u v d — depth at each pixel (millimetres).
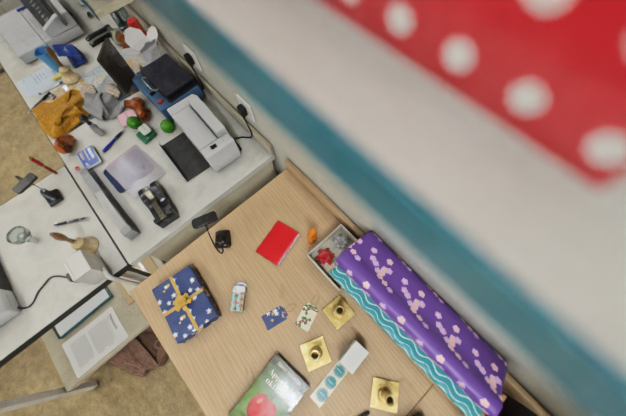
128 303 1612
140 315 1590
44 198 1165
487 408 635
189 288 937
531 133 108
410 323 713
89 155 1221
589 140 95
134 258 1055
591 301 89
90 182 1129
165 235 1085
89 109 1295
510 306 95
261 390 840
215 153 1090
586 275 92
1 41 1545
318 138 125
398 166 110
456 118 118
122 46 1424
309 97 125
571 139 99
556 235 98
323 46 137
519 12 87
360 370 874
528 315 90
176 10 161
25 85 1412
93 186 1122
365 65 131
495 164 109
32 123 2460
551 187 105
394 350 891
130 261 1051
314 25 143
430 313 761
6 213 1145
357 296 809
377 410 833
